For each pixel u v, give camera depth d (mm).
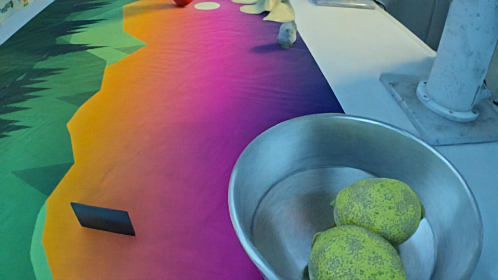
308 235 344
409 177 383
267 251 328
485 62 441
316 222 357
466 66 452
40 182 390
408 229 288
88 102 536
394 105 552
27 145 445
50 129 476
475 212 279
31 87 578
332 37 778
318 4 976
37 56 690
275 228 351
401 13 1852
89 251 319
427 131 472
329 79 612
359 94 575
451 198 323
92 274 298
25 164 414
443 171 339
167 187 395
